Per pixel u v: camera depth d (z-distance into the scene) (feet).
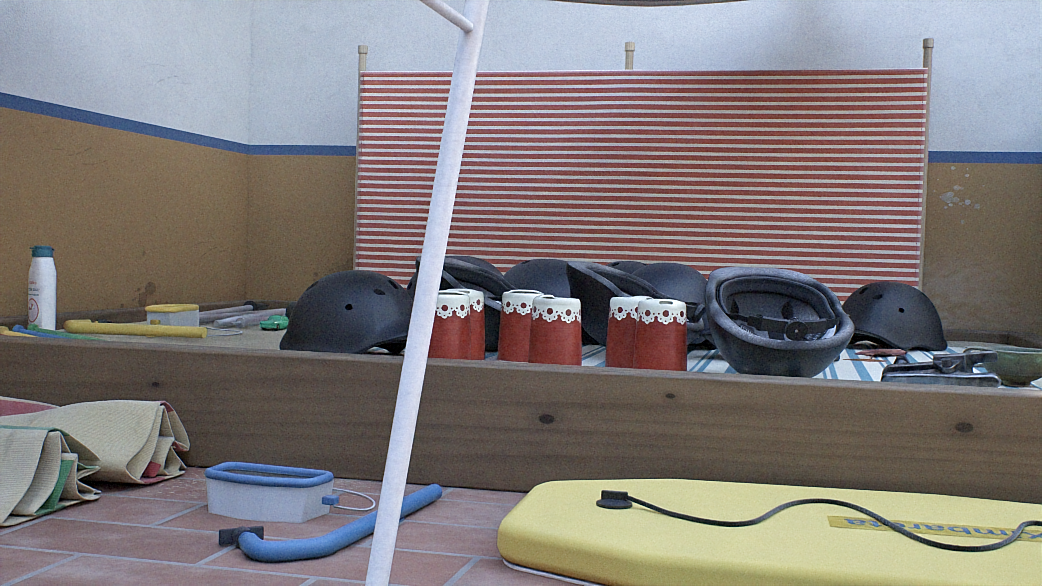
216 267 10.994
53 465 4.912
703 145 9.961
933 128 10.066
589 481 5.080
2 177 8.001
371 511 5.101
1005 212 9.950
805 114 9.776
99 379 6.079
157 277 9.987
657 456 5.419
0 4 7.917
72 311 8.833
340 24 11.284
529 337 5.980
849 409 5.216
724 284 6.136
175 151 10.196
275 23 11.439
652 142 10.053
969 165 10.006
